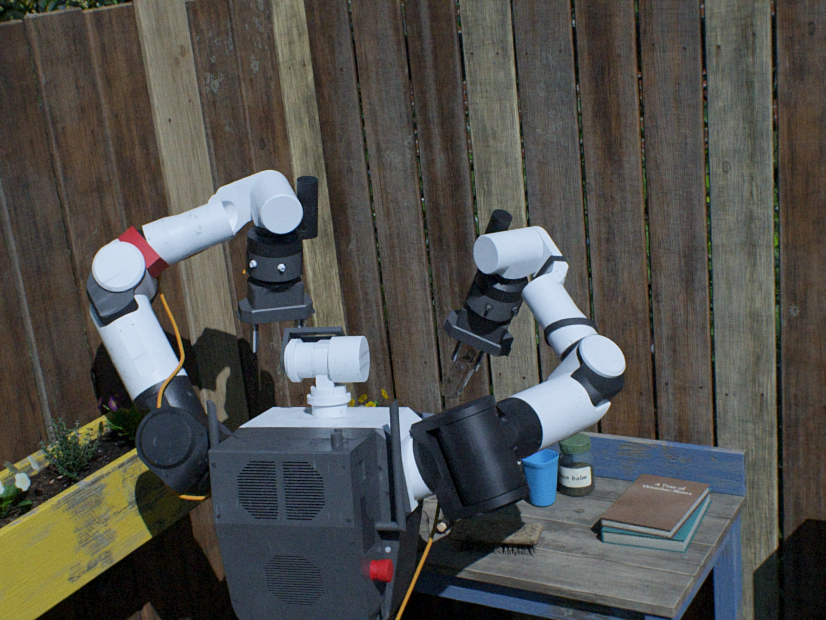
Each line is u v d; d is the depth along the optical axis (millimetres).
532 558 2239
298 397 2624
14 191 1928
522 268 2050
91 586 2133
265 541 1652
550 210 2430
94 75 2068
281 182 1944
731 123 2197
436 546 2320
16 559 1745
